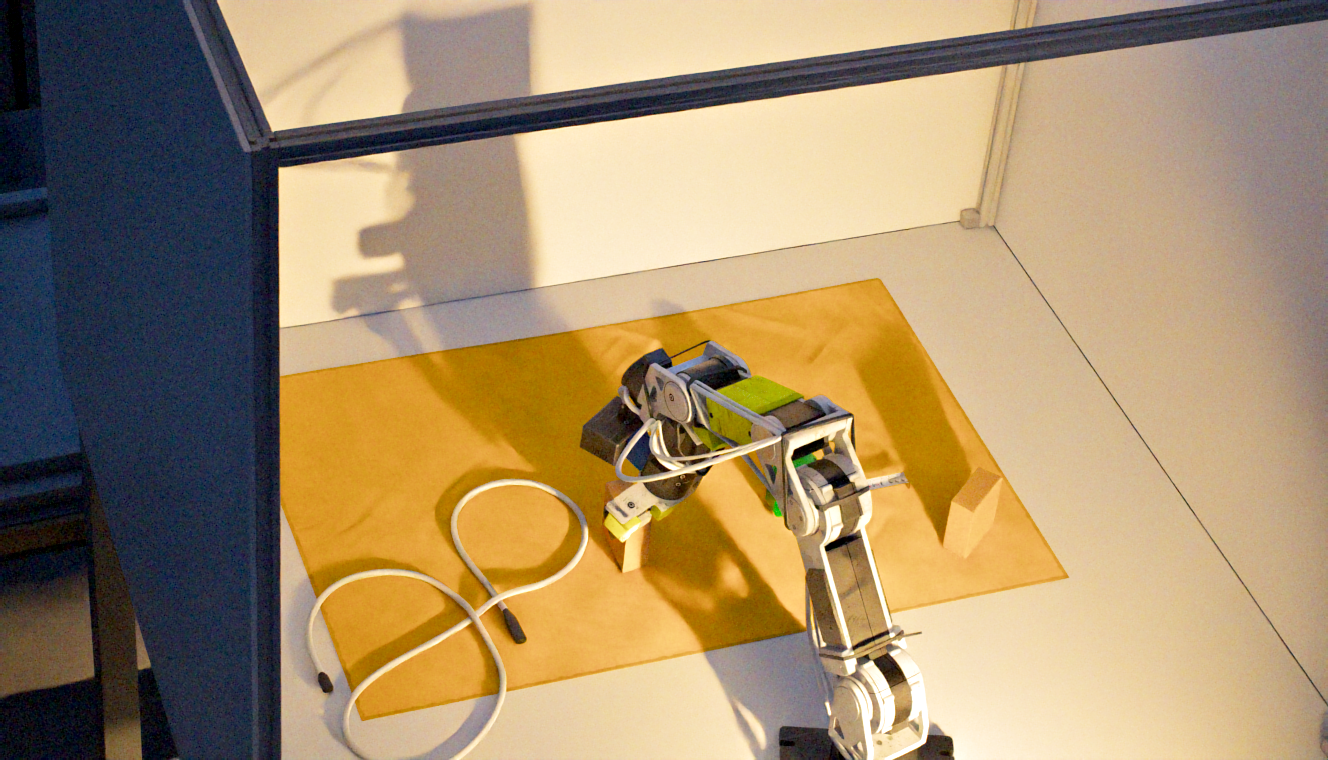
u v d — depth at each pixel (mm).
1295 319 3047
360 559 3156
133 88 2499
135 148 2543
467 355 3430
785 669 3085
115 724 3688
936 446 3376
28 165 4088
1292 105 2984
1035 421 3426
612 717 3012
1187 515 3323
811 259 3626
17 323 3790
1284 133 3008
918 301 3580
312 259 3390
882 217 3662
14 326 3785
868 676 2854
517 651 3071
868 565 2874
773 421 2835
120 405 2911
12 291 3838
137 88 2478
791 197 3587
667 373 2964
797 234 3630
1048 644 3146
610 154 3443
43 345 3761
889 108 3548
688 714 3024
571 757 2966
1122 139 3345
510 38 3284
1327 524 3053
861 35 3459
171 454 2635
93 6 2644
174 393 2559
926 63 2237
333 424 3318
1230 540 3256
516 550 3187
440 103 3308
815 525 2830
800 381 3445
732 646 3105
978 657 3123
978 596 3194
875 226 3668
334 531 3186
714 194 3540
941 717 3051
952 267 3638
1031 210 3600
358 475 3257
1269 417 3131
